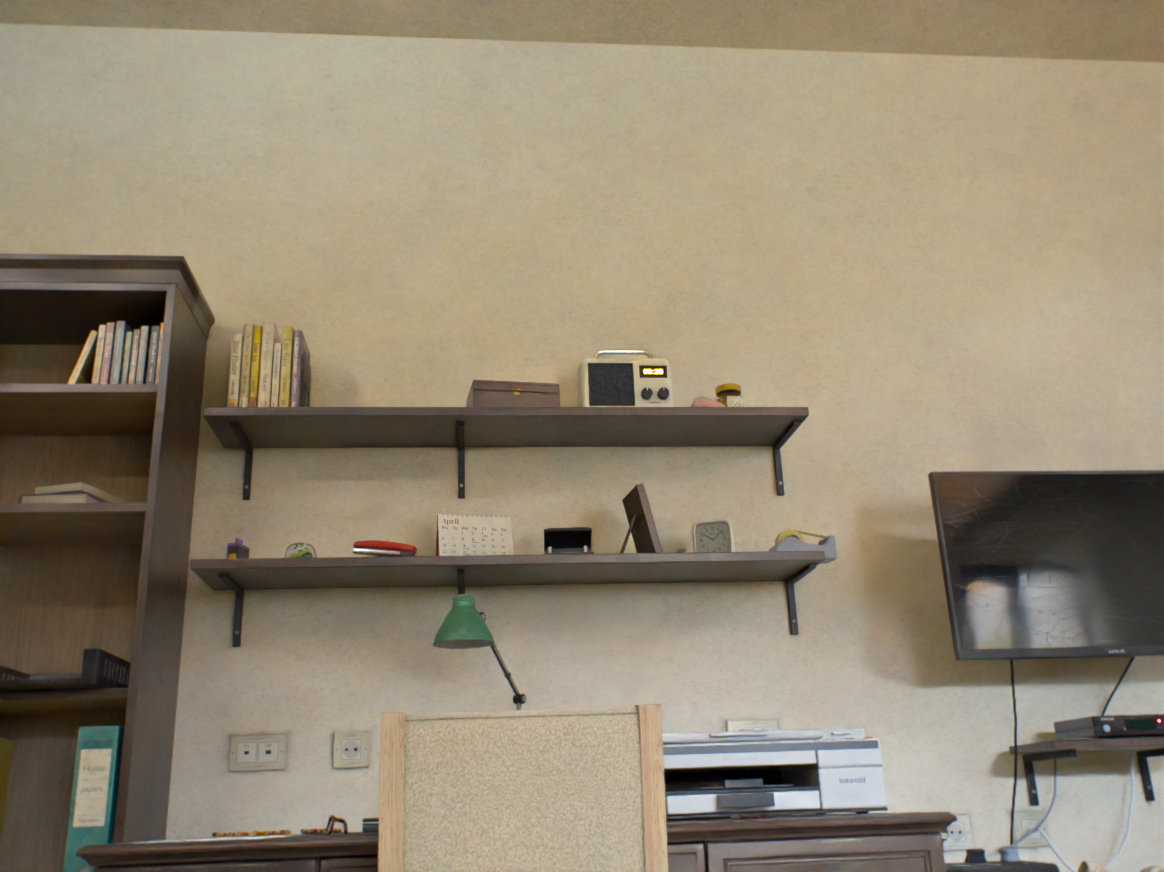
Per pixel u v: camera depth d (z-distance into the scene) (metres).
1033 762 2.533
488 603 2.536
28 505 2.206
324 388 2.672
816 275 2.906
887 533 2.685
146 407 2.393
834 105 3.094
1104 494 2.539
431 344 2.737
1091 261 3.003
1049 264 2.987
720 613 2.580
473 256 2.829
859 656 2.577
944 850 2.442
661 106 3.038
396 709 2.438
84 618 2.413
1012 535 2.483
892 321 2.882
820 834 1.796
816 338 2.844
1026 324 2.918
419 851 1.547
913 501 2.720
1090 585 2.461
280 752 2.377
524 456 2.662
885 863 1.796
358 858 1.724
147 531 2.198
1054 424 2.827
